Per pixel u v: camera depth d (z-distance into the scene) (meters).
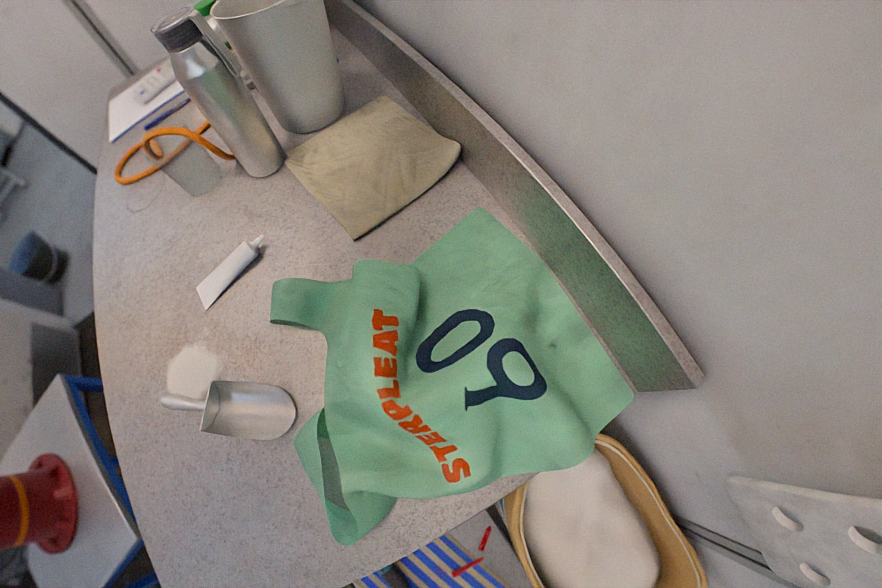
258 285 0.348
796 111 0.094
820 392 0.130
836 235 0.099
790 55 0.084
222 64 0.256
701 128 0.144
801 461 0.153
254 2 0.315
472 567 0.494
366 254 0.358
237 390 0.297
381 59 0.447
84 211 1.503
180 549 0.240
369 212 0.368
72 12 0.435
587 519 0.438
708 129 0.140
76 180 1.622
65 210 1.523
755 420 0.188
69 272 1.340
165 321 0.334
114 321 0.334
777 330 0.150
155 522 0.248
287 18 0.271
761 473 0.194
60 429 0.407
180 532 0.247
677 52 0.131
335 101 0.416
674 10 0.118
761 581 0.220
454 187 0.389
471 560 0.500
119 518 0.359
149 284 0.353
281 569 0.240
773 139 0.110
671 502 0.363
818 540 0.101
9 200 1.641
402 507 0.264
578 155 0.251
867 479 0.104
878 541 0.096
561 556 0.412
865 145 0.073
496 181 0.353
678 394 0.271
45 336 0.988
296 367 0.314
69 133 0.644
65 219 1.493
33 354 0.894
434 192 0.387
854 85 0.067
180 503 0.258
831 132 0.084
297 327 0.329
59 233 1.454
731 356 0.193
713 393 0.224
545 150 0.286
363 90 0.467
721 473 0.245
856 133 0.075
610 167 0.226
